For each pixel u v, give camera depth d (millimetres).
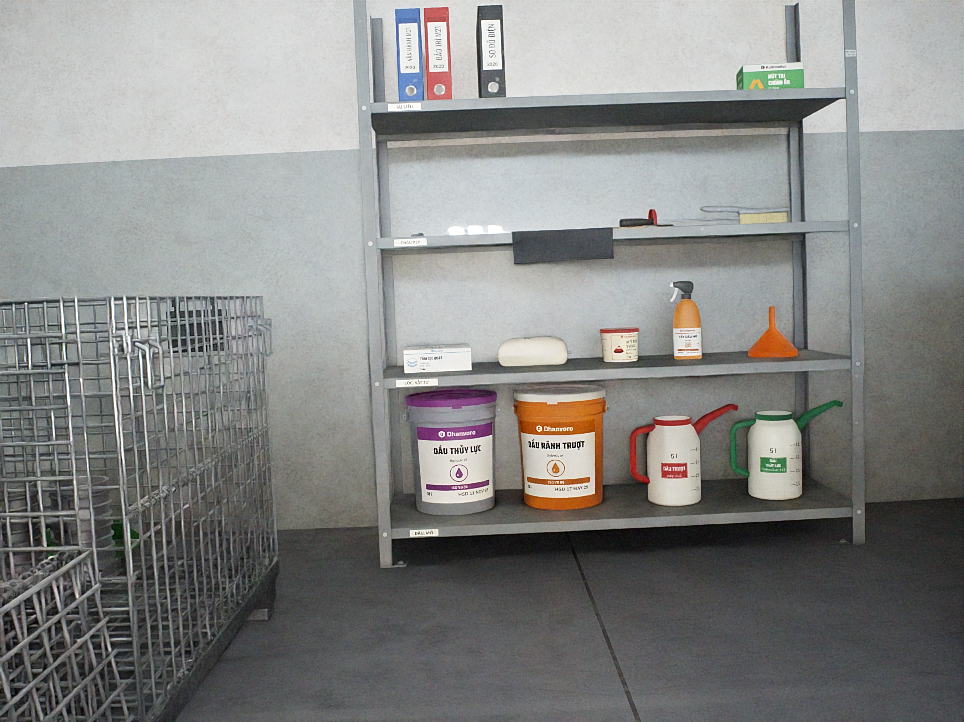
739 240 3156
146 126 3143
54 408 1193
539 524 2736
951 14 3150
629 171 3174
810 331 3220
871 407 3241
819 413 2918
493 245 3127
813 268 3205
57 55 3122
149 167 3152
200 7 3117
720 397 3232
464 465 2856
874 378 3234
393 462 3214
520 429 2959
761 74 2887
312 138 3153
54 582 1098
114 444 3217
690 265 3199
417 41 2775
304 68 3136
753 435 2916
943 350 3231
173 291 3183
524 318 3204
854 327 2703
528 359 2948
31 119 3136
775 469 2869
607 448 3239
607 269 3196
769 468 2876
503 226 3182
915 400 3242
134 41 3122
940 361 3233
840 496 2885
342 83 3141
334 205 3170
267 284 3185
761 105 2844
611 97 2653
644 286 3202
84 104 3135
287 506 3239
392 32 3132
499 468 3239
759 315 3214
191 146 3149
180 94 3137
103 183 3154
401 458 3213
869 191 3189
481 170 3168
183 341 2348
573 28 3138
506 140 3162
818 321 3218
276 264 3181
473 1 3128
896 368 3233
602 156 3170
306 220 3172
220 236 3172
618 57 3147
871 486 3261
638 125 3125
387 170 3145
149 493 1484
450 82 2786
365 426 3223
